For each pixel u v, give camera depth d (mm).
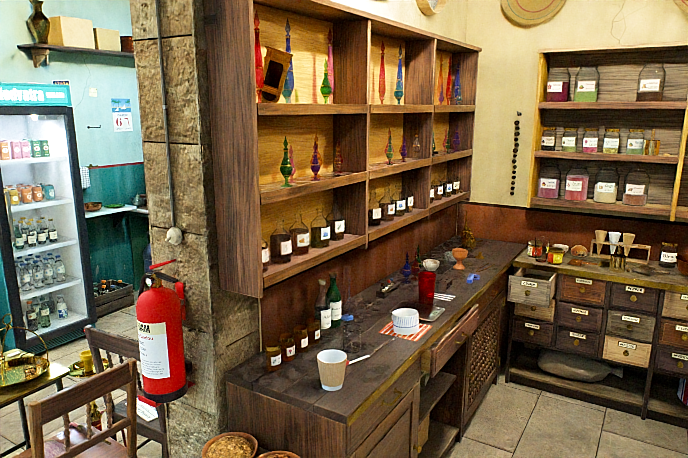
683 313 2845
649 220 3237
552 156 3247
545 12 3285
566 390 3302
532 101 3457
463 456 2747
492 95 3584
